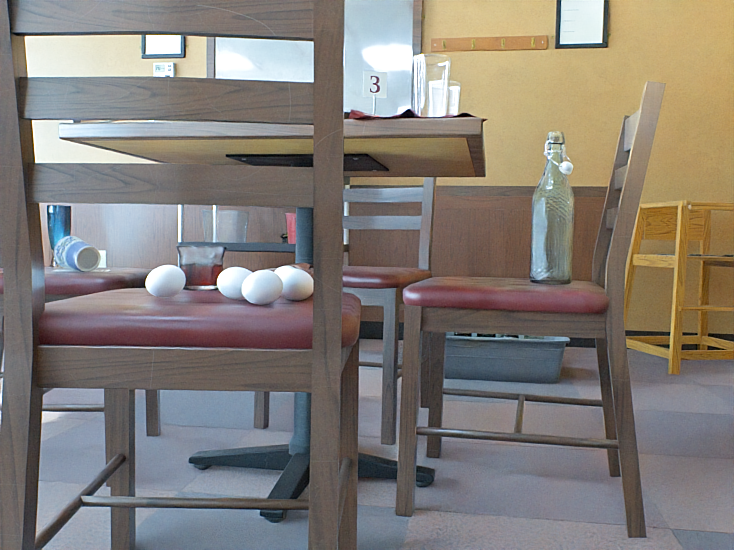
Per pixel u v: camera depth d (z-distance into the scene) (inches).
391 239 150.43
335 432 31.14
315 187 30.32
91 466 65.32
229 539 50.06
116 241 160.22
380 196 91.15
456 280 61.24
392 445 73.65
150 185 30.12
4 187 30.34
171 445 72.30
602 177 143.08
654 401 96.43
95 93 29.50
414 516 54.81
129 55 157.43
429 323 54.02
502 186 146.07
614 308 51.02
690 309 116.60
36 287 31.63
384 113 148.88
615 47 141.40
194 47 154.99
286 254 154.19
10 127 29.77
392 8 147.48
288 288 37.31
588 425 83.11
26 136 30.46
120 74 157.99
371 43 148.54
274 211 154.11
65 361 31.81
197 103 29.38
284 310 33.39
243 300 38.62
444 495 59.44
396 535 51.22
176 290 38.13
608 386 64.58
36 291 31.64
